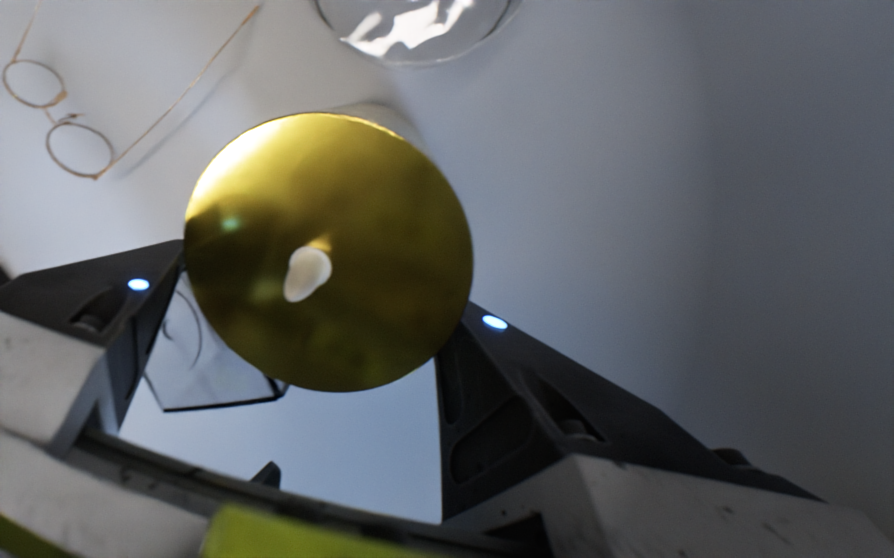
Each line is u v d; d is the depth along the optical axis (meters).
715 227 0.063
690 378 0.069
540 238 0.110
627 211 0.084
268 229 0.090
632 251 0.084
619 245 0.087
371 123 0.067
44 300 0.081
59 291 0.085
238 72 0.204
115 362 0.070
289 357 0.091
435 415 0.152
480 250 0.131
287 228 0.086
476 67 0.119
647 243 0.079
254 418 0.242
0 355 0.064
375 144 0.068
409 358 0.068
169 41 0.230
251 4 0.188
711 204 0.063
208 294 0.107
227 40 0.204
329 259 0.080
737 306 0.058
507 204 0.119
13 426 0.052
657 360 0.078
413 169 0.063
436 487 0.151
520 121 0.110
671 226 0.073
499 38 0.109
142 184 0.273
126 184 0.284
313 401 0.207
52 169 0.341
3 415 0.054
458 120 0.129
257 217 0.091
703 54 0.059
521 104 0.108
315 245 0.082
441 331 0.063
